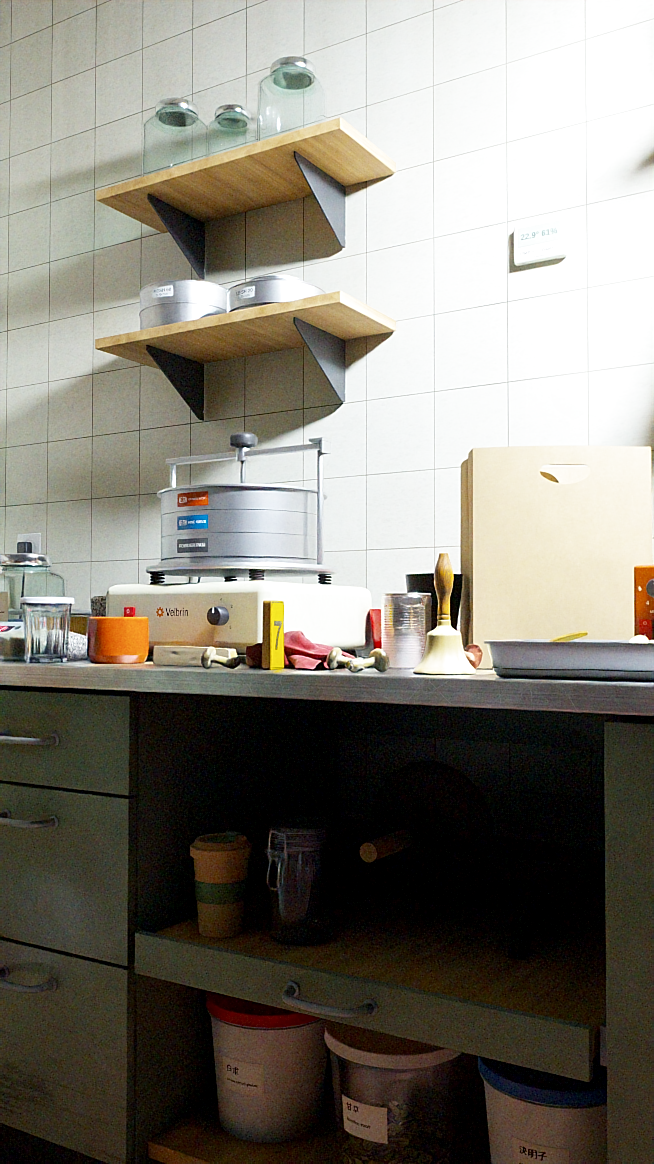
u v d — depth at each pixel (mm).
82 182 2514
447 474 1969
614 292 1808
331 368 2045
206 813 1695
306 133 1897
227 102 2282
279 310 1917
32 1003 1635
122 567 2404
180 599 1725
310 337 1979
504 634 1466
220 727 1731
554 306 1866
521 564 1462
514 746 1880
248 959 1410
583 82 1850
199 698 1685
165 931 1559
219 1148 1537
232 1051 1562
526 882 1459
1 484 2634
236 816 1765
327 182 2044
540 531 1459
